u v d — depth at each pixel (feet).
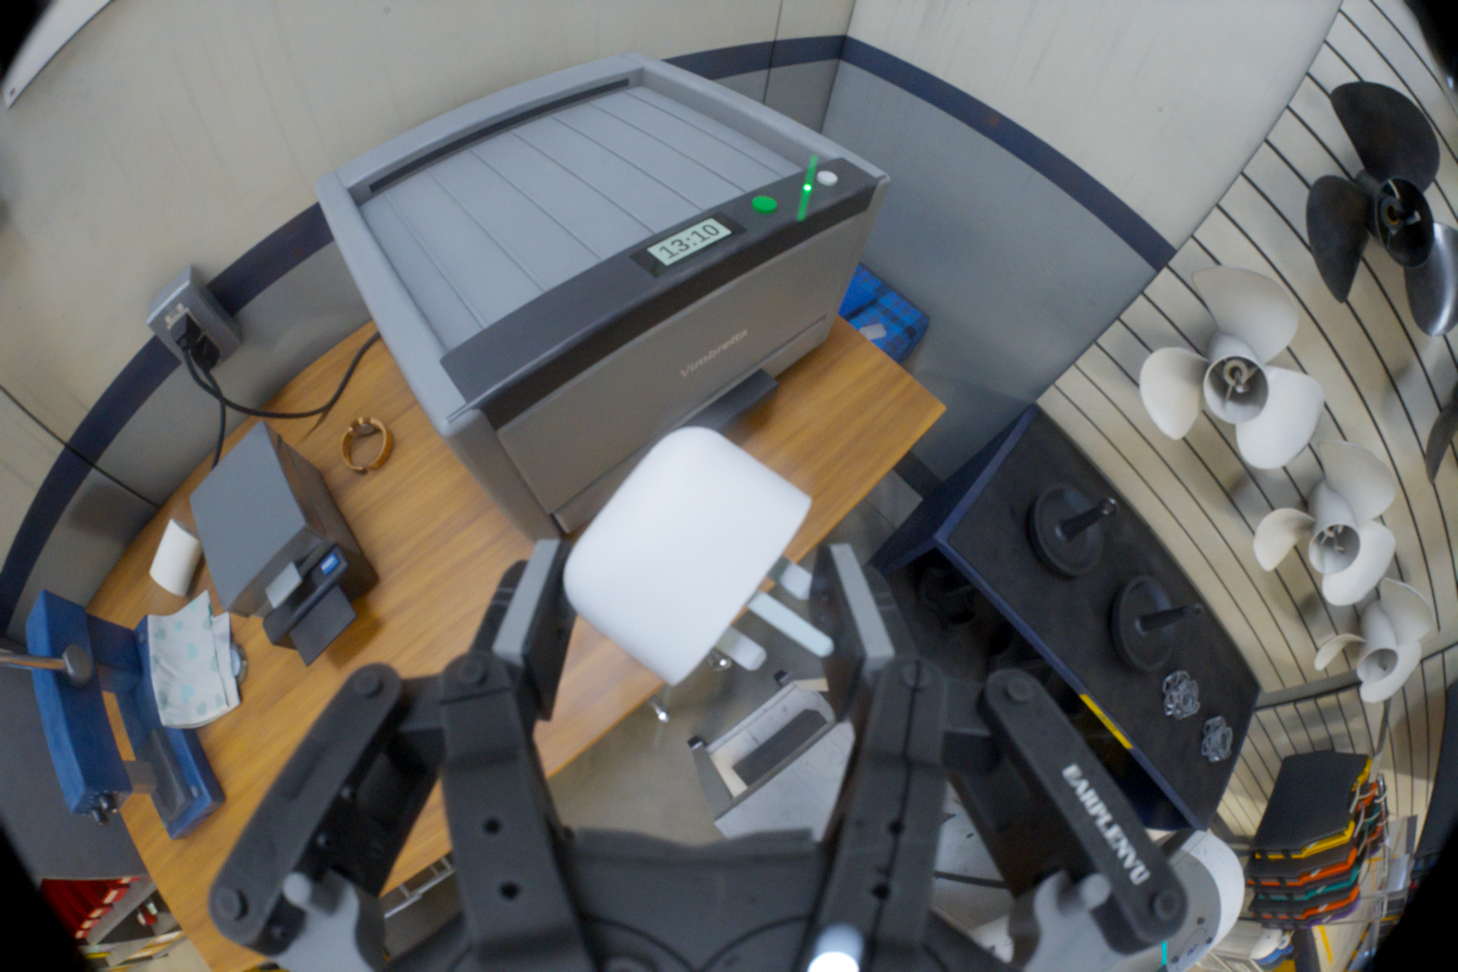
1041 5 1.490
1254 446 1.647
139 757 0.677
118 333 0.790
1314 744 1.732
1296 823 1.157
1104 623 2.554
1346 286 0.893
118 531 1.080
